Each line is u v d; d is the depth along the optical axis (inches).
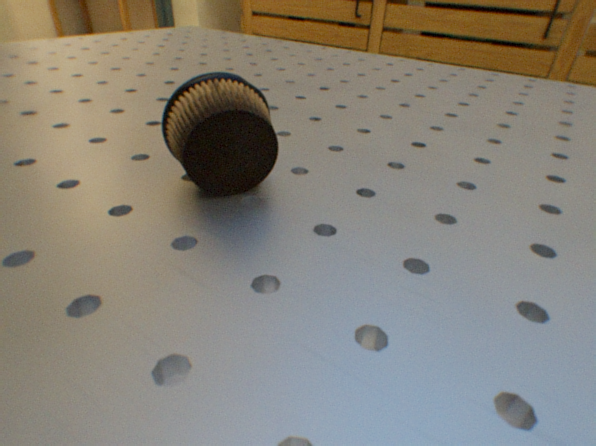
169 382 5.27
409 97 16.90
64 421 4.30
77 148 10.59
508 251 7.45
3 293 5.89
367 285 6.43
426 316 5.90
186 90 7.98
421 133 12.98
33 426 4.23
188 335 5.38
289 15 72.92
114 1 138.40
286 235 7.55
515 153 11.84
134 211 8.02
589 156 11.92
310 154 11.01
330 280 6.50
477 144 12.34
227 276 6.46
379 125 13.48
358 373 5.00
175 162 10.13
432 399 4.74
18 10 133.94
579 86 20.50
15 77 16.58
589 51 51.56
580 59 51.91
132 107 13.86
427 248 7.41
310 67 21.35
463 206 8.87
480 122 14.33
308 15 70.77
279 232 7.63
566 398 4.83
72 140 11.04
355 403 4.64
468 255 7.28
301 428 4.36
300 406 4.58
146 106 14.04
